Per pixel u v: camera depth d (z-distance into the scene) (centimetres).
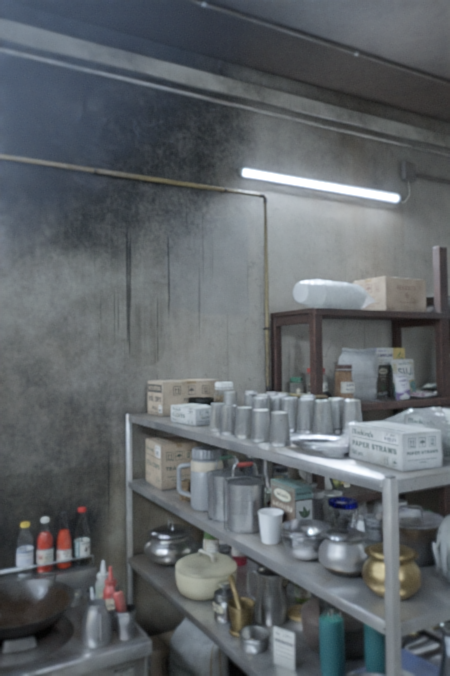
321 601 168.4
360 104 355.8
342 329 342.1
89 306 267.4
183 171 294.1
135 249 279.6
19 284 252.6
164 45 291.4
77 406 263.1
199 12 264.6
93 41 273.2
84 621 199.4
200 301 296.1
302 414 198.9
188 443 254.3
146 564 259.2
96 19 269.2
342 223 345.1
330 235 340.2
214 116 304.3
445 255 329.8
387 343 359.6
